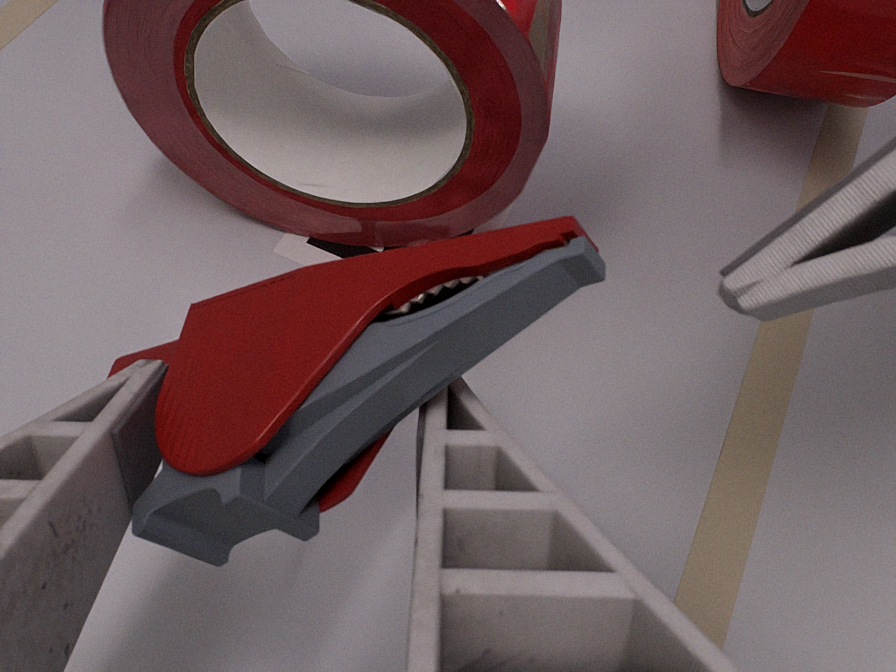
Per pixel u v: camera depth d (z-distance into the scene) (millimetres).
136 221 267
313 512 111
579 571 81
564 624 80
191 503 108
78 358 240
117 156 280
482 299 97
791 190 297
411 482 228
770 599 220
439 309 100
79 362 239
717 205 290
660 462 238
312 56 313
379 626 208
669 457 239
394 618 209
